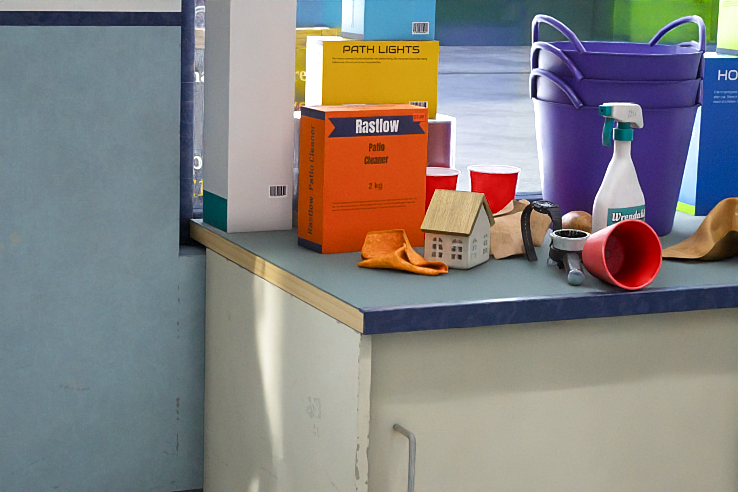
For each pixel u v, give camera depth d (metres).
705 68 3.393
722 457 2.877
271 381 2.887
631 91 3.076
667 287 2.746
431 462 2.656
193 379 3.203
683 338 2.803
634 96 3.079
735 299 2.782
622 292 2.699
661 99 3.095
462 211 2.839
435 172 3.155
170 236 3.137
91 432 3.142
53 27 2.985
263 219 3.136
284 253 2.936
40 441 3.107
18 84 2.978
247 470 3.017
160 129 3.094
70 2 2.989
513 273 2.824
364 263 2.827
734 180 3.462
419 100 3.181
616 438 2.785
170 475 3.219
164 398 3.187
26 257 3.037
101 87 3.037
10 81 2.972
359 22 3.131
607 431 2.776
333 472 2.657
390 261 2.791
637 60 3.066
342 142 2.920
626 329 2.756
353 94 3.138
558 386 2.723
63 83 3.009
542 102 3.167
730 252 2.985
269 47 3.083
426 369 2.624
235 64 3.061
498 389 2.681
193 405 3.213
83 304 3.094
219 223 3.141
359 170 2.946
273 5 3.072
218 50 3.100
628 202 2.888
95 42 3.019
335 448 2.645
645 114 3.086
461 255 2.870
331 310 2.634
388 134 2.962
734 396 2.864
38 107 2.999
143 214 3.109
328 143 2.908
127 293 3.123
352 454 2.586
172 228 3.135
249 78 3.077
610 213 2.873
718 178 3.448
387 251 2.883
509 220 2.994
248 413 2.998
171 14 3.065
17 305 3.046
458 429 2.664
